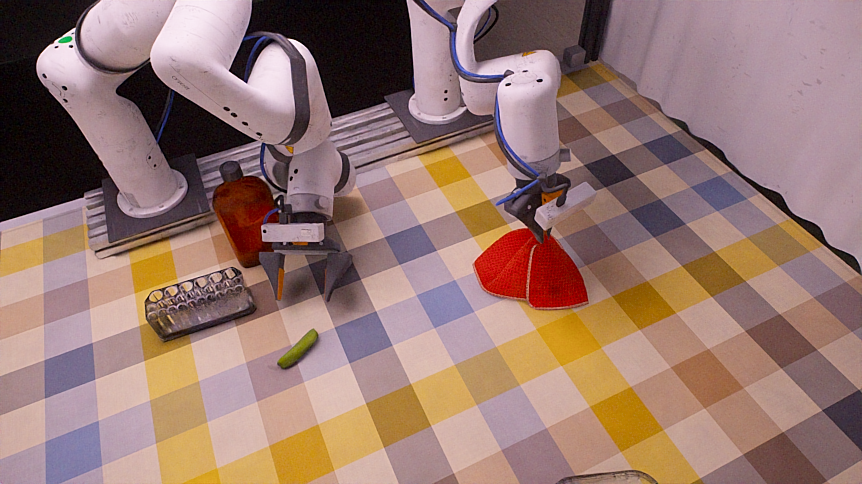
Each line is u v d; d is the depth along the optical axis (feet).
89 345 2.977
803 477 2.426
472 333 2.945
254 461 2.552
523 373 2.787
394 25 10.932
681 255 3.231
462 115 3.884
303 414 2.688
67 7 10.339
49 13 10.283
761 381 2.717
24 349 2.975
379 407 2.698
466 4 2.455
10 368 2.904
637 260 3.218
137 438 2.640
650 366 2.788
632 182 3.629
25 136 9.063
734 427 2.577
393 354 2.881
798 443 2.521
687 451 2.515
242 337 2.977
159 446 2.611
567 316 2.992
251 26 11.095
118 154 3.050
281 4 11.638
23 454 2.609
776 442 2.527
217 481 2.500
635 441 2.551
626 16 4.140
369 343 2.927
